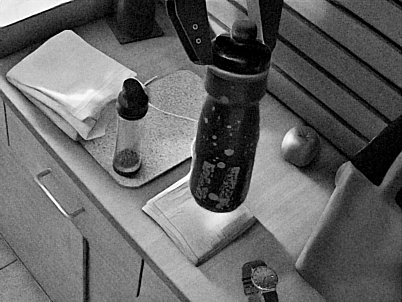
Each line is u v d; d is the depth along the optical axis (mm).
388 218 684
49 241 1320
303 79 1035
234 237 892
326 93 1009
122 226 880
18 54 1084
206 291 829
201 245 868
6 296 1619
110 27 1166
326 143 1047
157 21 1202
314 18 958
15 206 1408
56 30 1125
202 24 638
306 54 1005
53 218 1227
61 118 981
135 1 1092
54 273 1405
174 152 979
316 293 850
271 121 1063
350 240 748
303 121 1090
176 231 873
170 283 838
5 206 1479
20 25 1055
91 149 959
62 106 973
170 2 641
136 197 916
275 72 1080
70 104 971
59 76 1017
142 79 1086
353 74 948
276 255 883
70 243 1214
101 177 931
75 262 1245
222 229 883
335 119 1019
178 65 1124
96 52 1068
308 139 974
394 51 870
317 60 992
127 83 829
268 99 1099
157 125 1012
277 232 911
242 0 1063
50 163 1041
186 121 1028
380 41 881
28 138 1072
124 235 886
